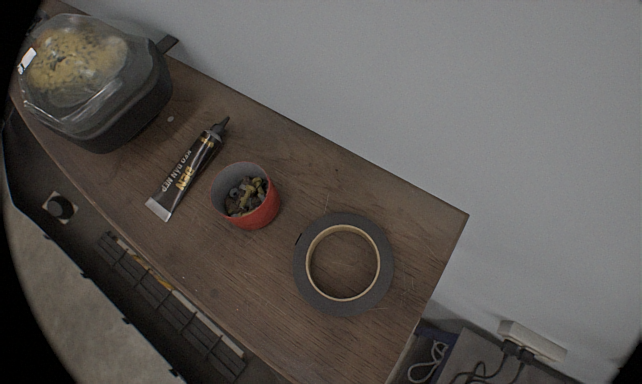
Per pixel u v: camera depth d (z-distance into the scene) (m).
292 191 0.377
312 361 0.292
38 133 0.445
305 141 0.410
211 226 0.361
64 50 0.351
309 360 0.293
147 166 0.403
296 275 0.313
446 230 0.347
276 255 0.342
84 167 0.408
